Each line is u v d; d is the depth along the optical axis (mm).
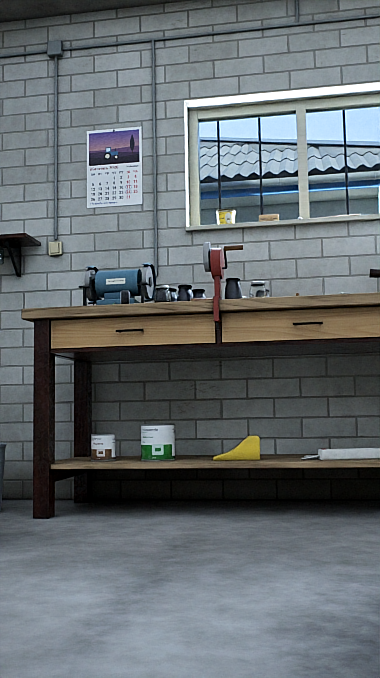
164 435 3006
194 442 3467
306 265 3463
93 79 3752
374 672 1133
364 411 3347
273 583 1732
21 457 3607
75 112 3750
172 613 1489
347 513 2883
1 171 3788
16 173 3772
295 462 2776
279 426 3406
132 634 1352
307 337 2806
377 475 3308
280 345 2834
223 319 2870
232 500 3382
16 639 1336
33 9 3759
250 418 3433
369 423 3338
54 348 2979
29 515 3004
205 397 3480
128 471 3507
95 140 3712
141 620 1443
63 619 1461
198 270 3551
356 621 1408
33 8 3750
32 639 1334
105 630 1381
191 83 3658
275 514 2894
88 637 1339
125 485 3503
